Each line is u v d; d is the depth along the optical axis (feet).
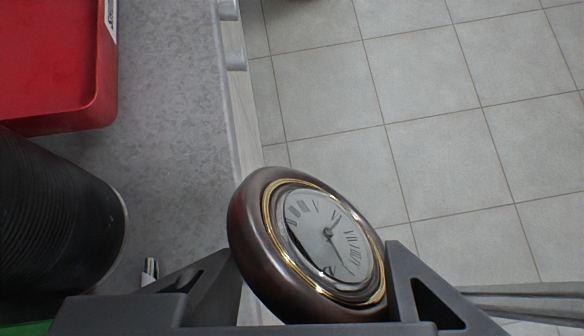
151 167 1.054
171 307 0.296
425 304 0.398
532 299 1.707
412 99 4.313
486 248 3.841
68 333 0.289
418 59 4.449
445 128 4.205
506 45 4.461
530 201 3.955
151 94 1.116
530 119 4.201
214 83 1.119
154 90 1.119
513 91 4.299
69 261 0.793
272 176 0.525
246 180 0.474
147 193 1.035
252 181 0.471
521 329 3.626
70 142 1.083
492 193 3.991
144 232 1.006
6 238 0.613
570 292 1.494
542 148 4.106
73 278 0.849
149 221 1.013
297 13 4.677
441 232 3.899
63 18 1.188
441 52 4.464
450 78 4.369
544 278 3.744
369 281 0.489
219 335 0.274
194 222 1.009
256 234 0.389
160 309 0.296
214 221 1.007
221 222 1.006
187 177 1.043
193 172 1.046
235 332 0.274
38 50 1.159
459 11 4.608
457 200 3.983
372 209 3.987
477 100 4.283
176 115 1.095
